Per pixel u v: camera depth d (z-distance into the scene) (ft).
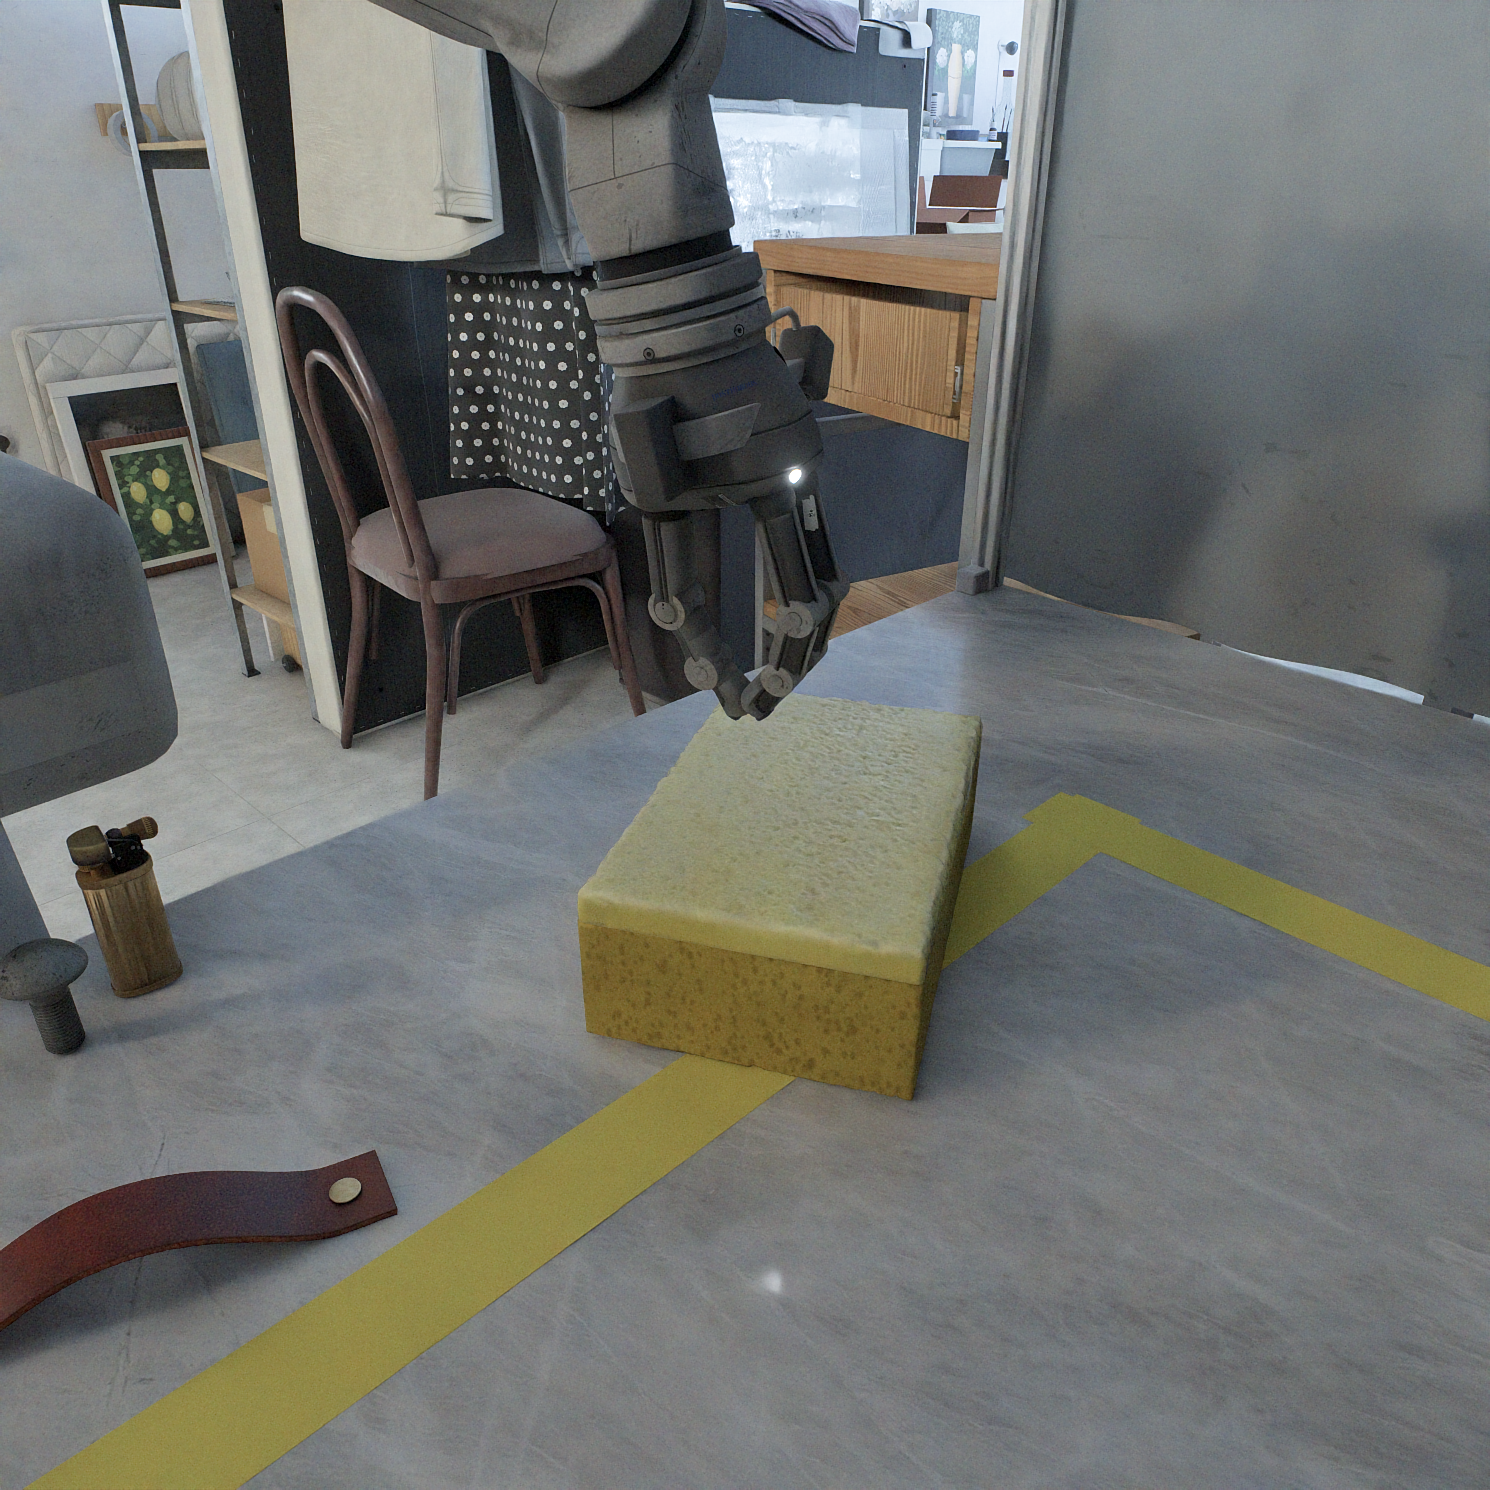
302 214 5.994
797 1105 1.307
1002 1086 1.334
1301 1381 1.004
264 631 9.508
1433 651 2.279
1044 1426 0.970
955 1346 1.038
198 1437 0.958
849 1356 1.029
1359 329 2.170
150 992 1.482
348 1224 1.146
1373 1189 1.196
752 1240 1.142
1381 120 2.025
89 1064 1.361
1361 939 1.584
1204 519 2.546
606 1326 1.056
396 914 1.639
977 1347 1.037
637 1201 1.185
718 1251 1.130
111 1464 0.936
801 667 1.373
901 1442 0.958
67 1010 1.354
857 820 1.456
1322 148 2.107
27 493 1.527
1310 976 1.514
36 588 1.493
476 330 6.703
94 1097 1.313
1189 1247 1.133
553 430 6.482
